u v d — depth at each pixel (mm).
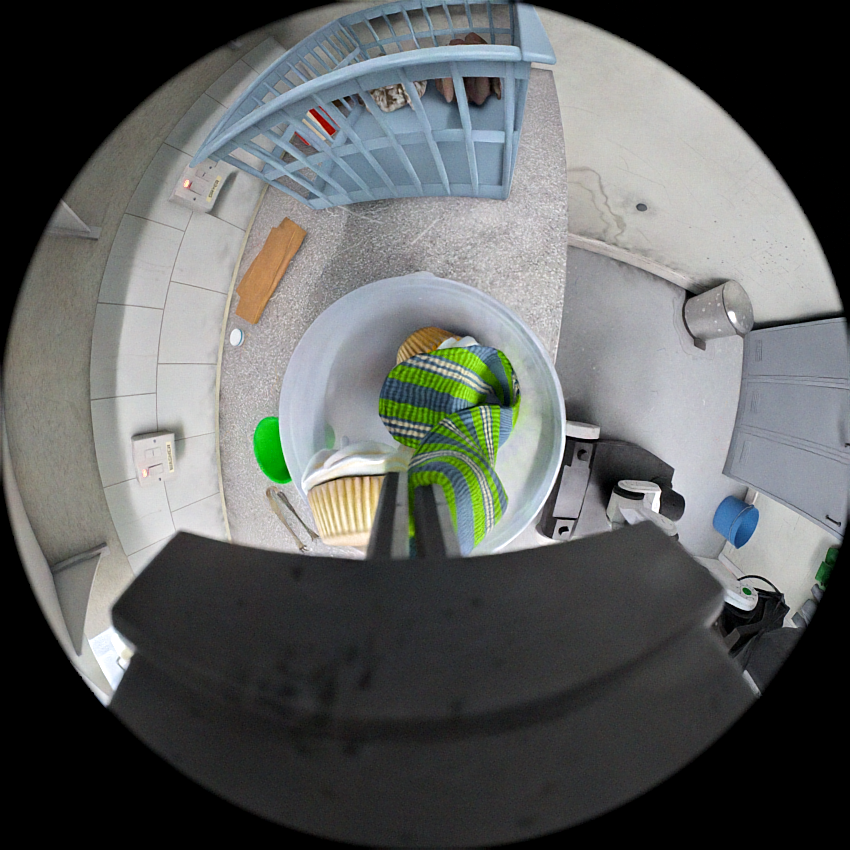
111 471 207
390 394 184
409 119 259
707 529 932
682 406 938
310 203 304
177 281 272
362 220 316
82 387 144
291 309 365
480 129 140
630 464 911
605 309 992
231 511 483
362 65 57
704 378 873
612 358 1020
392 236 310
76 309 99
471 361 189
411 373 182
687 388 916
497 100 213
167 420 326
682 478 974
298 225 343
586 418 1093
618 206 578
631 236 710
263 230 363
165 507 325
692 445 939
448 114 242
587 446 916
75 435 136
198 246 281
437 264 303
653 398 985
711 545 922
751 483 612
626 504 732
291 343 373
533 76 171
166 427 325
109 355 184
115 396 209
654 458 876
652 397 986
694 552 967
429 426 187
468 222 283
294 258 353
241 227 352
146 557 261
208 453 436
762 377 586
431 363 180
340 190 270
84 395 150
